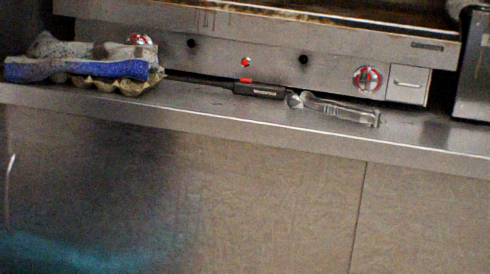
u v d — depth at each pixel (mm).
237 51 1517
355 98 1571
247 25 1481
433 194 1302
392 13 1675
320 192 1355
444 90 1629
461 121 1478
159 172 1397
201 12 1489
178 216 1413
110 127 1390
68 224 1455
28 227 1471
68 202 1443
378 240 1339
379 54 1453
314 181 1352
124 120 1331
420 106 1570
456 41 1461
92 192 1429
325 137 1279
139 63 1361
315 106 1384
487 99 1436
